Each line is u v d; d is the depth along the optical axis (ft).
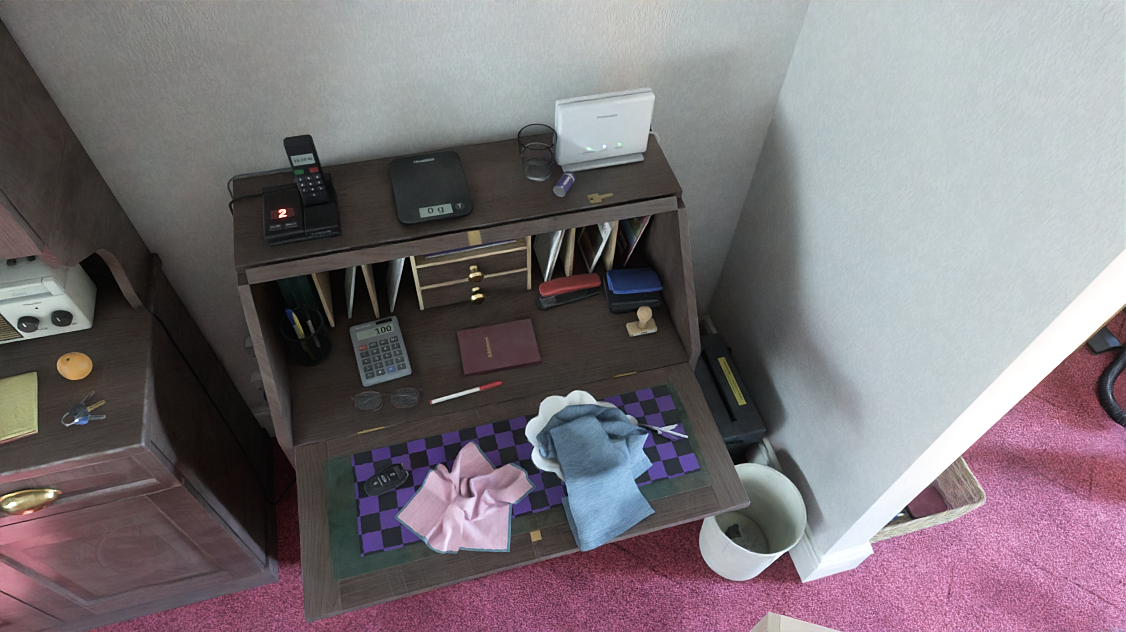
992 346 3.933
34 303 4.290
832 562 6.286
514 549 4.282
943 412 4.417
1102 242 3.204
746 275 6.672
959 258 4.043
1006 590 6.687
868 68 4.481
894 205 4.486
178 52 4.059
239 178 4.817
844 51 4.676
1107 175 3.124
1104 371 8.054
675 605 6.477
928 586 6.675
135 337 4.571
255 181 4.683
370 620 6.300
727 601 6.517
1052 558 6.882
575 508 4.361
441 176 4.700
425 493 4.448
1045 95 3.337
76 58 3.942
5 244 3.449
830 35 4.786
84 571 5.314
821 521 6.186
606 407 4.638
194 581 5.954
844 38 4.652
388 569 4.185
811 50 5.023
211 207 4.941
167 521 5.113
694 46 4.962
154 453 4.393
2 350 4.477
